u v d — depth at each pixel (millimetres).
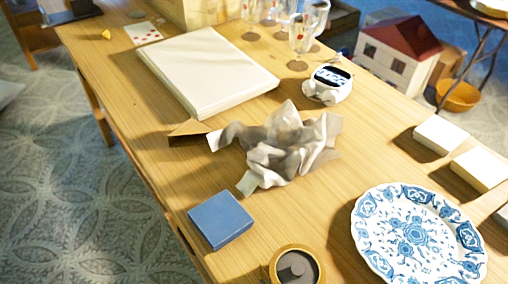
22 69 2568
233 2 1318
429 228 723
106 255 1575
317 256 622
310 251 628
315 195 784
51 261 1550
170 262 1560
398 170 842
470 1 1775
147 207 1759
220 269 659
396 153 881
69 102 2318
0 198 1775
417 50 2127
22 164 1935
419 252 685
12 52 2725
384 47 2260
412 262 670
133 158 1665
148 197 1801
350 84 1028
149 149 870
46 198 1782
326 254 685
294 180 812
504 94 2500
